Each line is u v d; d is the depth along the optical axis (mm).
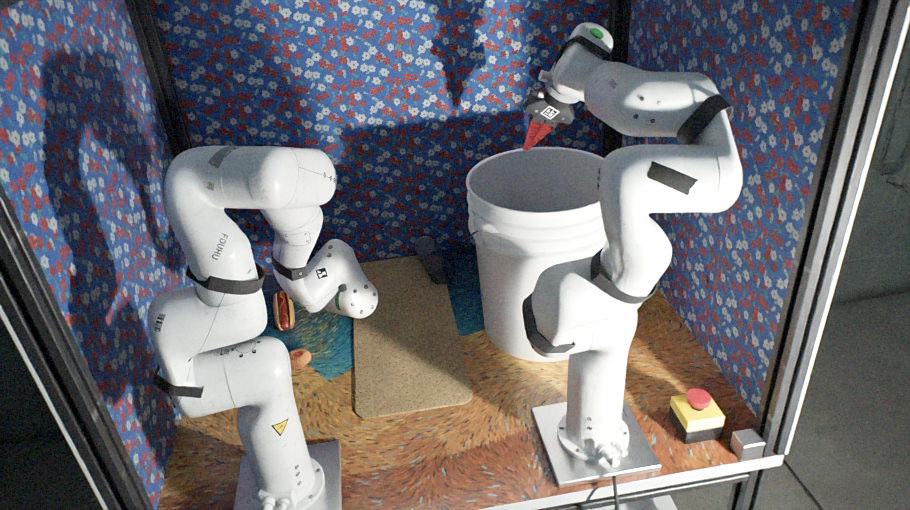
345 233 1727
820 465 1979
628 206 779
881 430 2074
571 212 1172
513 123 1642
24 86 894
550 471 1141
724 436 1178
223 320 901
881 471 1945
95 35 1163
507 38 1533
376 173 1654
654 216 1535
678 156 789
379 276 1701
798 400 1068
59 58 1011
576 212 1175
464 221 1763
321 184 954
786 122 1001
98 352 1001
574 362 1080
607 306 907
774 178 1051
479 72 1563
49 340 803
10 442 2305
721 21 1139
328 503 1103
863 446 2027
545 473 1138
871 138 835
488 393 1315
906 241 2514
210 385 940
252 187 848
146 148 1342
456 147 1651
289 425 1027
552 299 906
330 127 1577
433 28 1496
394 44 1501
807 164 966
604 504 1146
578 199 1441
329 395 1343
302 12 1437
